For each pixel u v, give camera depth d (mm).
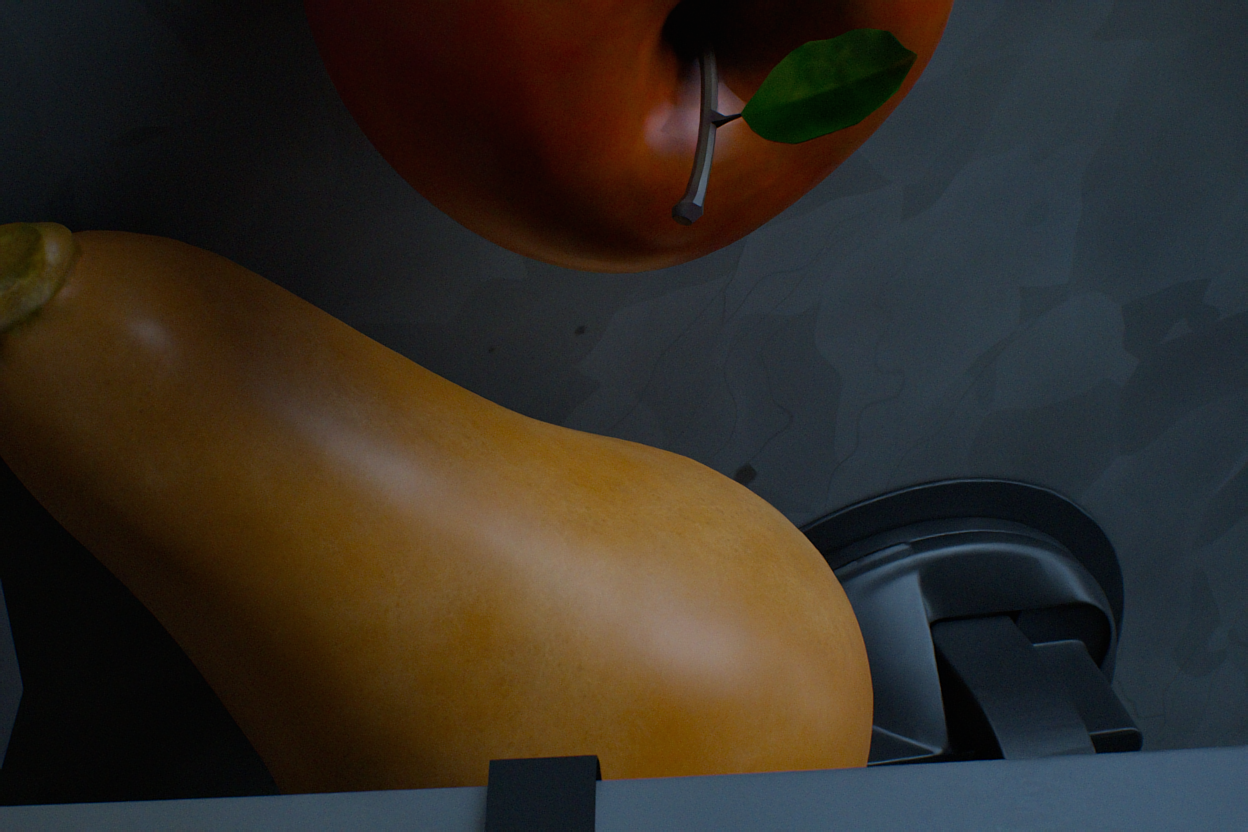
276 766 342
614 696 329
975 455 420
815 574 351
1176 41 385
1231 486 451
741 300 380
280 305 321
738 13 283
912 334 398
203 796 395
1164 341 422
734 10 283
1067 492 434
